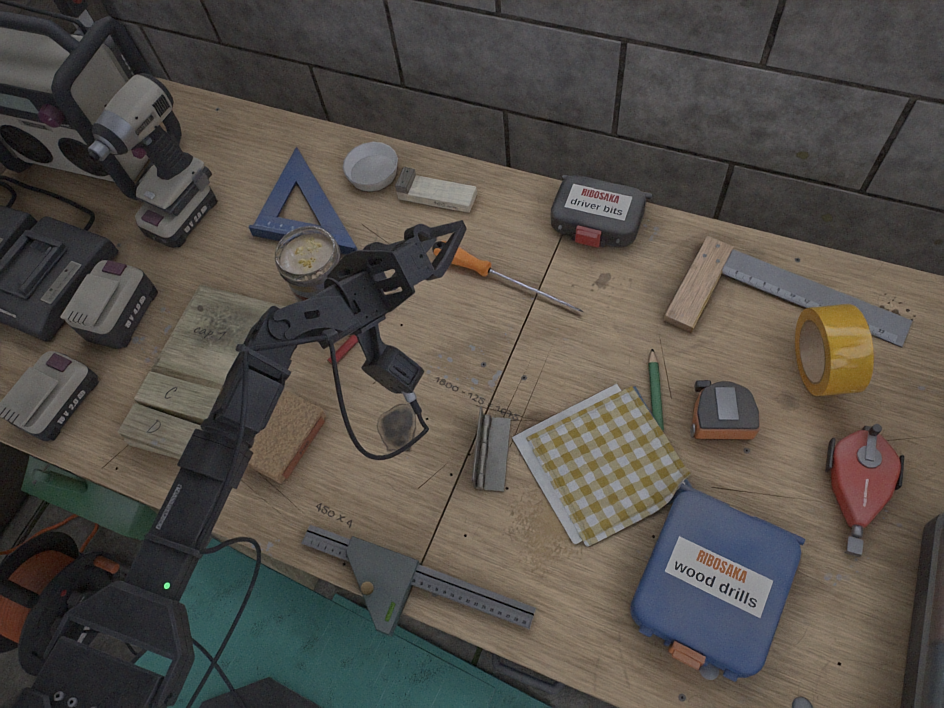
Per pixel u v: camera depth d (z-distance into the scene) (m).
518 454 1.014
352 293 0.727
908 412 0.991
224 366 1.095
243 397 0.607
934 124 1.207
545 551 0.951
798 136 1.328
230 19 1.649
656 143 1.473
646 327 1.085
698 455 0.990
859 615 0.884
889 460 0.936
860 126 1.263
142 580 0.604
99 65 1.143
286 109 1.846
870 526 0.929
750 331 1.066
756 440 0.992
